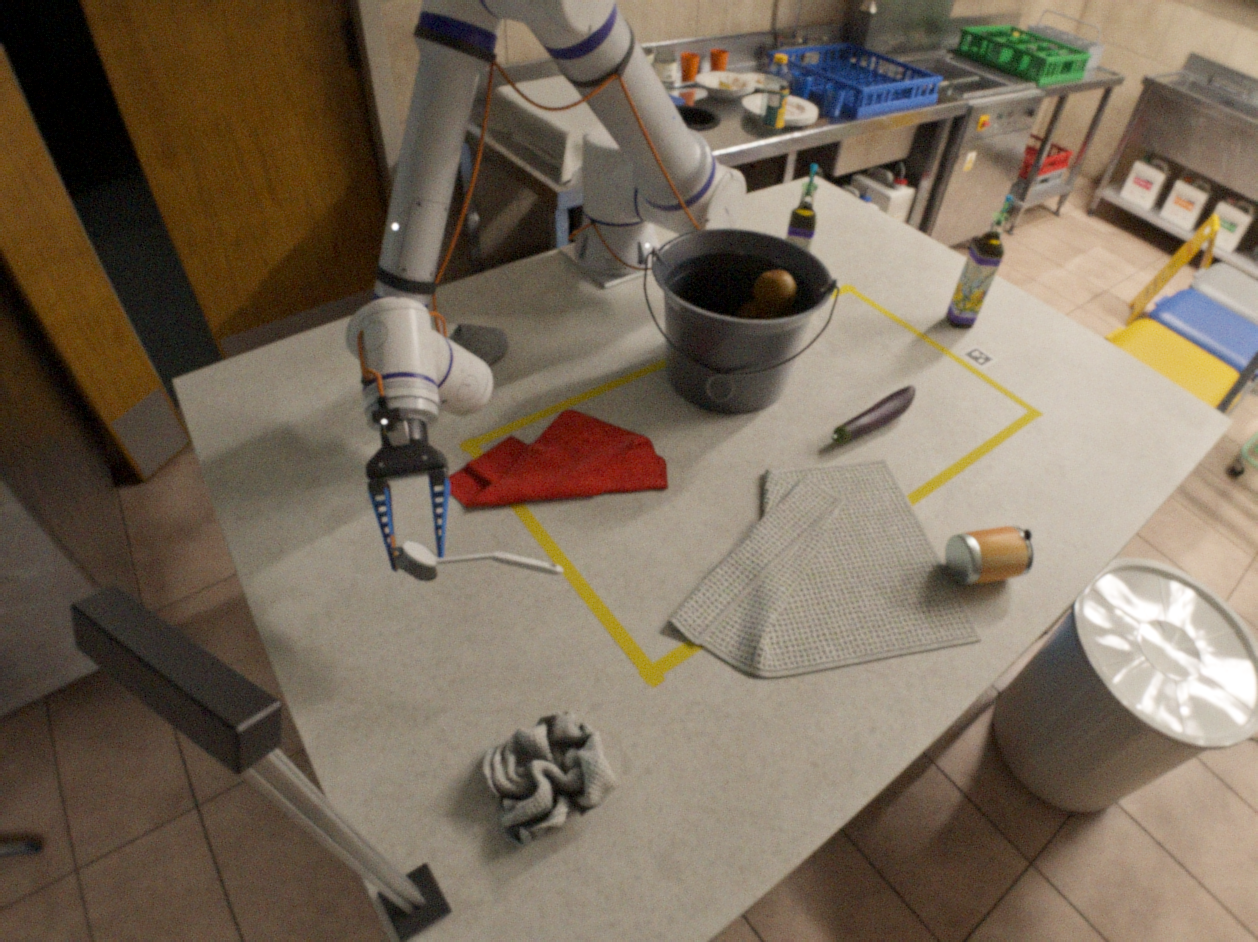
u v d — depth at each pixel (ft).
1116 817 5.159
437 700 2.804
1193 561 7.072
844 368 4.489
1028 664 5.404
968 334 4.863
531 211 8.635
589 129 4.637
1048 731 4.900
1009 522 3.636
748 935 4.564
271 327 7.763
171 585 6.241
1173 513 7.564
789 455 3.902
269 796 1.279
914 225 9.948
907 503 3.681
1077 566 3.446
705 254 4.190
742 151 6.837
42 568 4.286
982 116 8.943
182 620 5.995
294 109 6.466
